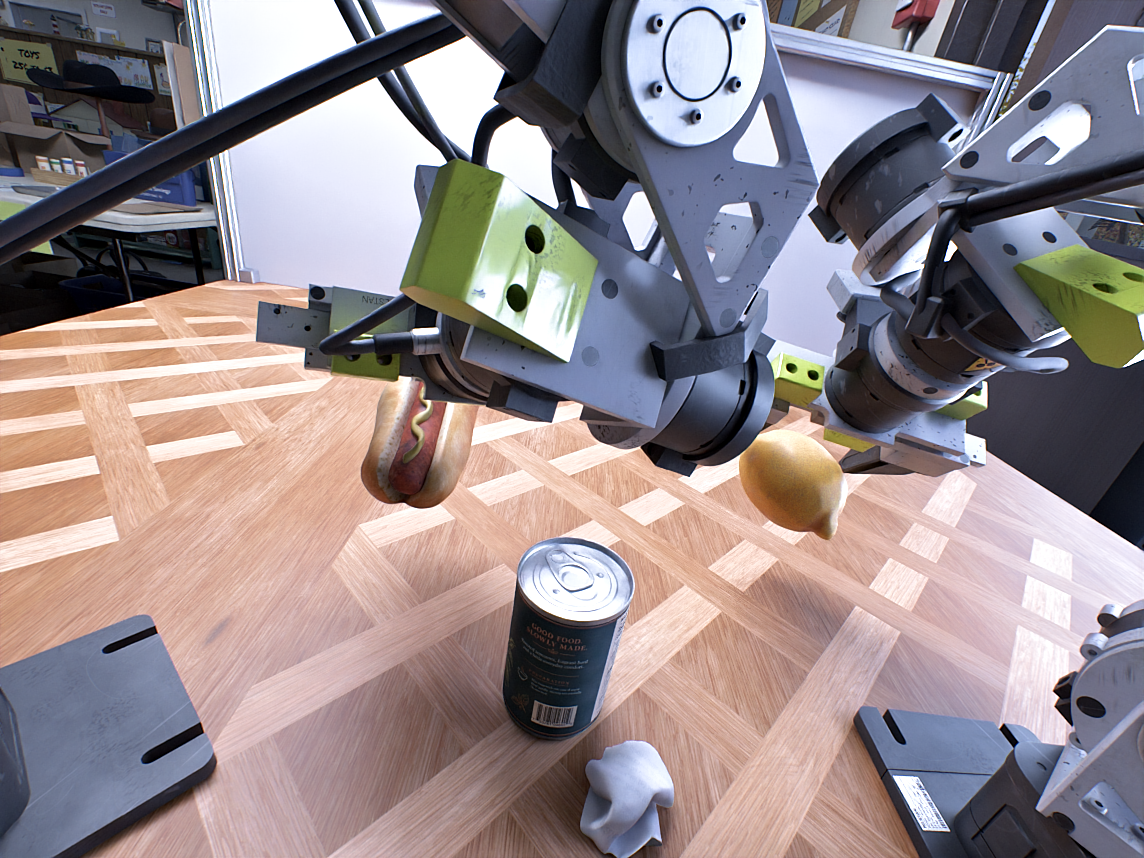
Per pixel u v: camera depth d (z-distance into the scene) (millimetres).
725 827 268
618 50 126
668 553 474
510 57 172
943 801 289
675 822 267
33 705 258
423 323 215
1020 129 196
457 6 157
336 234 1074
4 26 4237
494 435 633
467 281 128
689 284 164
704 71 132
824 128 989
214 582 359
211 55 923
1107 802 223
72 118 4271
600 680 283
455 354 198
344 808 248
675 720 320
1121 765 199
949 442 322
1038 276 203
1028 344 216
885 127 245
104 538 380
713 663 366
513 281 139
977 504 676
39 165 1652
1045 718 368
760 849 261
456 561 418
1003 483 756
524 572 279
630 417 178
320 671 311
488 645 349
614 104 133
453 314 143
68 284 2349
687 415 201
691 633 388
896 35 1175
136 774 238
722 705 335
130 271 2737
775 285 1125
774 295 1135
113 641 296
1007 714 366
